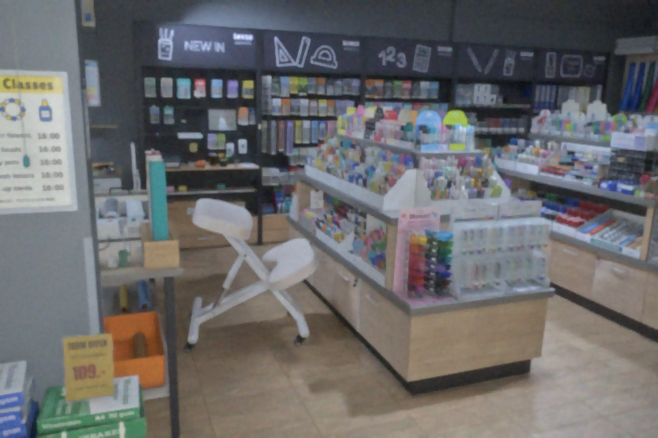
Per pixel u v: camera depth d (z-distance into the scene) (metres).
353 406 3.074
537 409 3.092
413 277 3.089
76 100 1.783
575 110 5.285
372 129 4.065
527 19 7.193
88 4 5.381
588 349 3.846
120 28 5.532
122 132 5.748
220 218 3.487
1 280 1.817
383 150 3.761
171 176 5.918
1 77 1.689
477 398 3.188
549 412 3.066
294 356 3.633
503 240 3.315
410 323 3.063
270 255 4.085
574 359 3.694
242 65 5.706
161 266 2.517
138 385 1.958
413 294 3.210
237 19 5.918
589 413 3.067
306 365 3.518
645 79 7.326
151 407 3.013
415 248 3.032
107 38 5.510
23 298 1.853
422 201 3.315
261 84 5.813
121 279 2.446
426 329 3.104
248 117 5.939
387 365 3.490
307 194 4.848
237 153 6.121
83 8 5.373
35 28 1.699
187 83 5.579
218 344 3.775
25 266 1.834
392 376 3.410
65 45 1.738
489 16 6.981
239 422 2.898
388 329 3.327
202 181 6.048
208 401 3.085
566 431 2.895
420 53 6.404
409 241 3.072
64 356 1.826
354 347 3.783
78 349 1.838
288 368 3.474
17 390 1.692
